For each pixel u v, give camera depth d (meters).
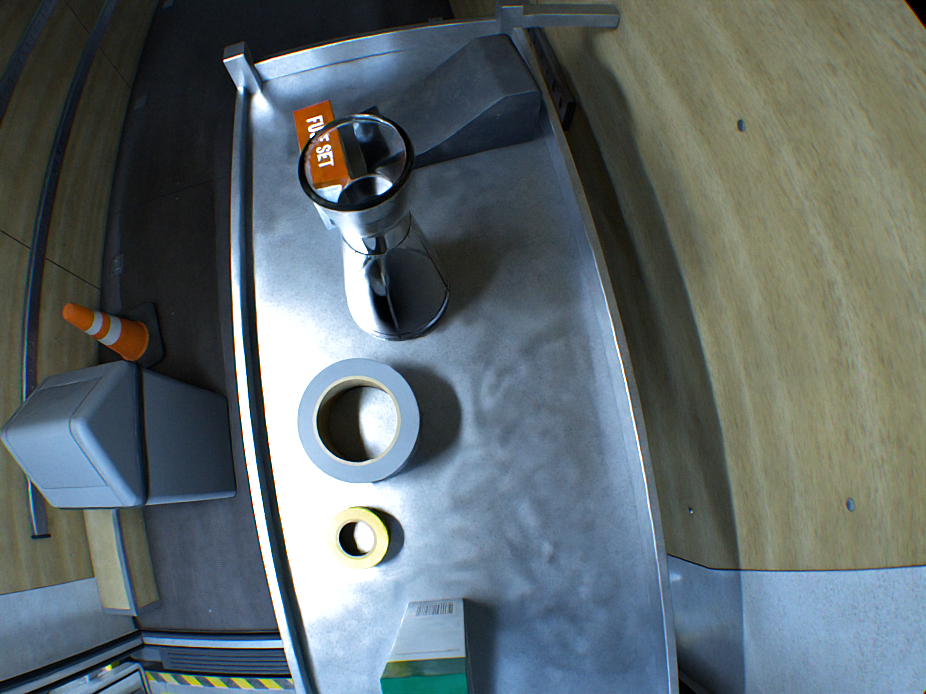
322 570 0.475
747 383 0.495
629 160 0.728
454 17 2.086
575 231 0.537
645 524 0.459
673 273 0.668
